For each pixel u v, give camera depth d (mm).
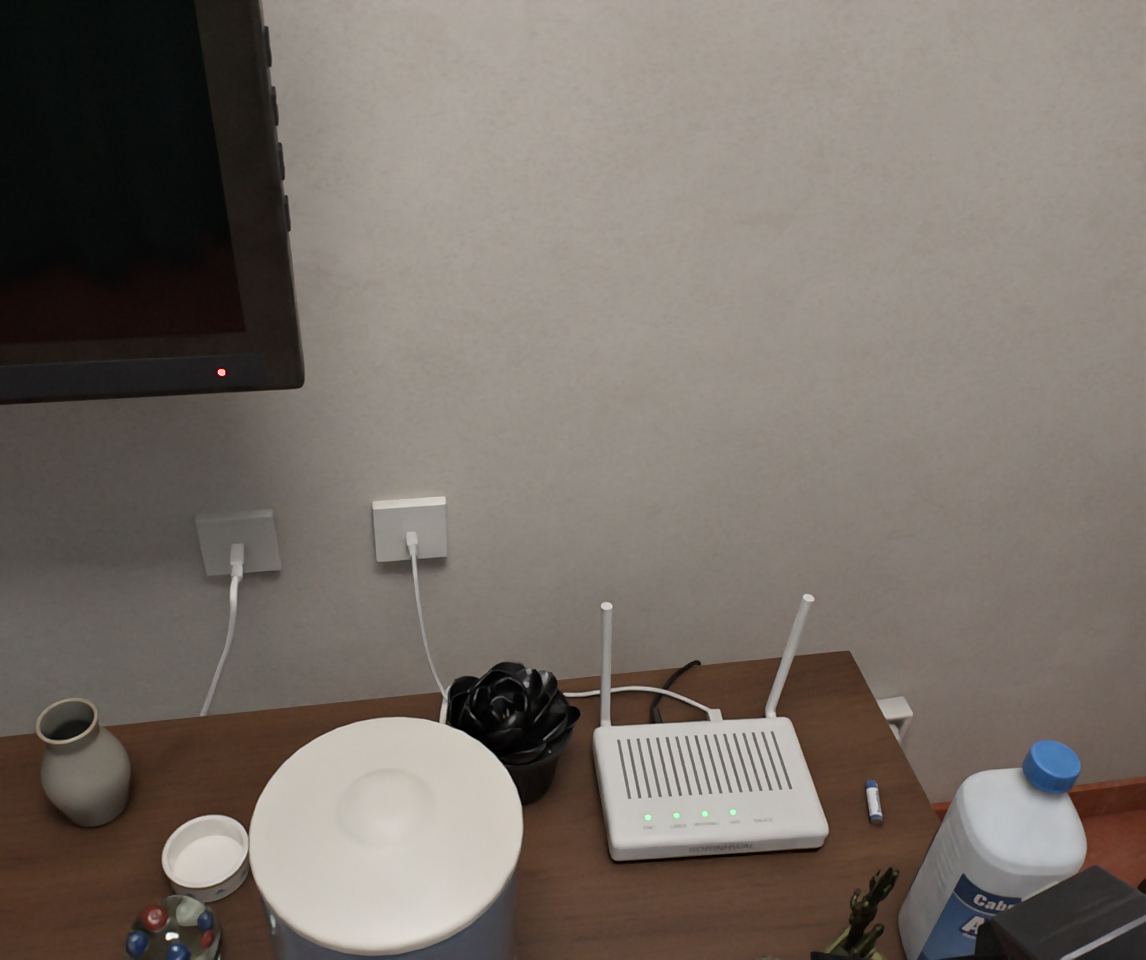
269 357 748
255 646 1111
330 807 672
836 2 793
